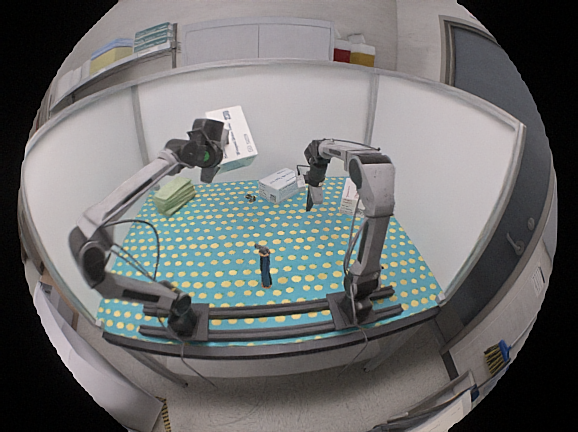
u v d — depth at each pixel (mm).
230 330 566
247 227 969
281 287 732
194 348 535
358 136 1218
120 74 1119
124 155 871
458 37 756
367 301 551
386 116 1010
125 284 331
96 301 557
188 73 888
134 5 714
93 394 284
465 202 581
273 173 1181
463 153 563
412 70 1314
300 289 727
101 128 642
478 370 709
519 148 296
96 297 565
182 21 1026
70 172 471
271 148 1199
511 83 490
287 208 1085
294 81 1001
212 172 576
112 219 289
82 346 585
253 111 1067
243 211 1058
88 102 479
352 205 1021
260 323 622
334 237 931
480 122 453
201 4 971
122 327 531
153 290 406
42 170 302
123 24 819
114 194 302
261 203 1113
